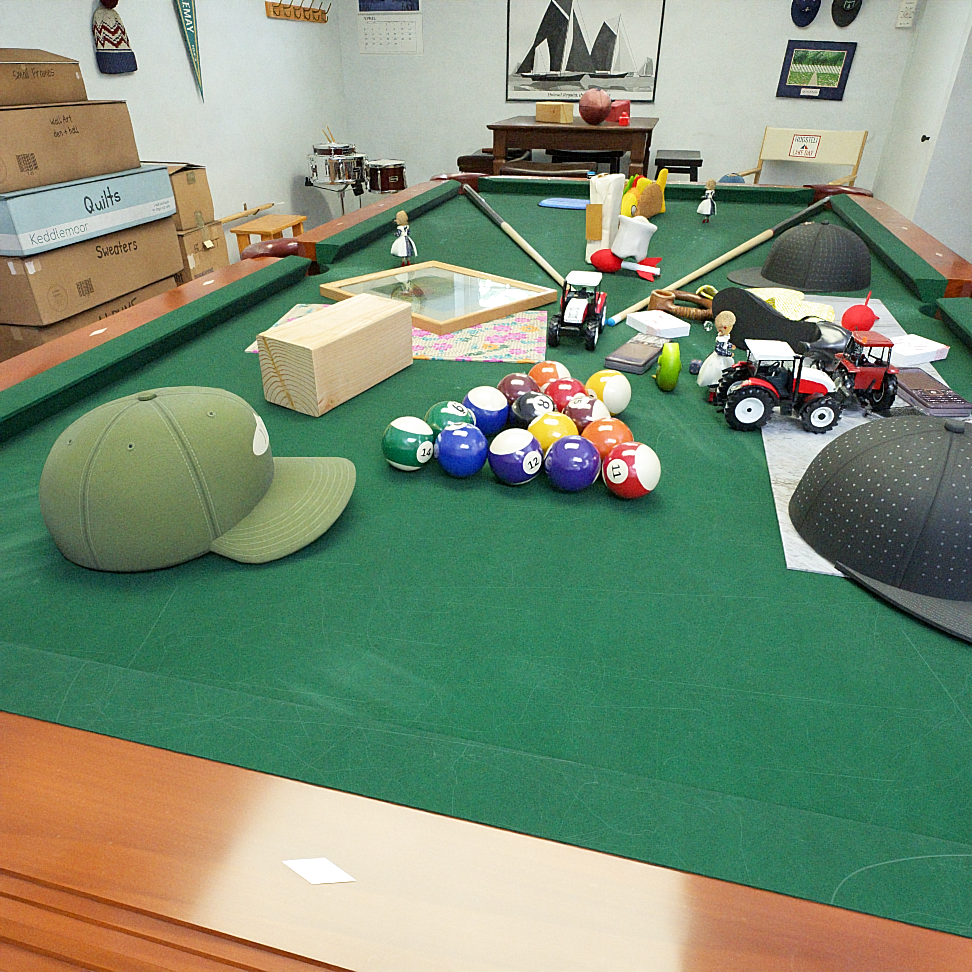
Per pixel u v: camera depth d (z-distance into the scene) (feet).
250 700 1.395
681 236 5.837
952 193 10.722
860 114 12.994
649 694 1.583
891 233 5.253
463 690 1.594
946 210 10.850
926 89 11.202
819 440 2.637
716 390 2.846
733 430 2.730
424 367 3.301
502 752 1.289
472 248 5.454
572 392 2.642
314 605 1.845
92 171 7.016
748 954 0.995
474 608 1.835
